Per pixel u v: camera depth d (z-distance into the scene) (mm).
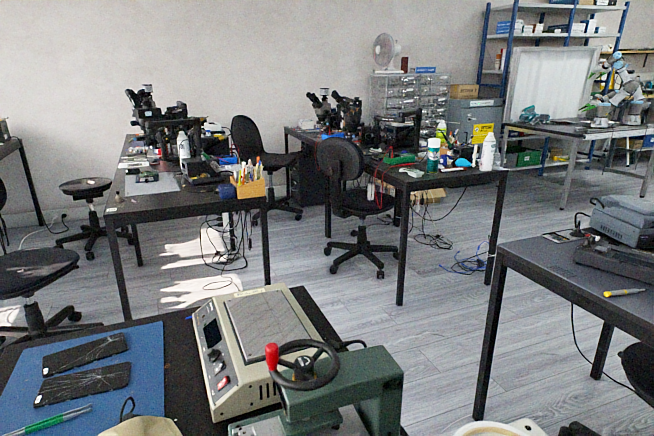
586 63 4564
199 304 2405
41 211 3623
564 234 1439
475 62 4772
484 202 4143
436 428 1589
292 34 3925
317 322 969
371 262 2901
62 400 746
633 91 3720
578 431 1471
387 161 2463
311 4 3903
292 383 528
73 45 3342
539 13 4878
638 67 5753
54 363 835
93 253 2954
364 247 2833
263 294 931
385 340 2085
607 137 3740
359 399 584
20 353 878
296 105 4158
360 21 4126
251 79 3918
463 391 1765
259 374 706
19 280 1731
